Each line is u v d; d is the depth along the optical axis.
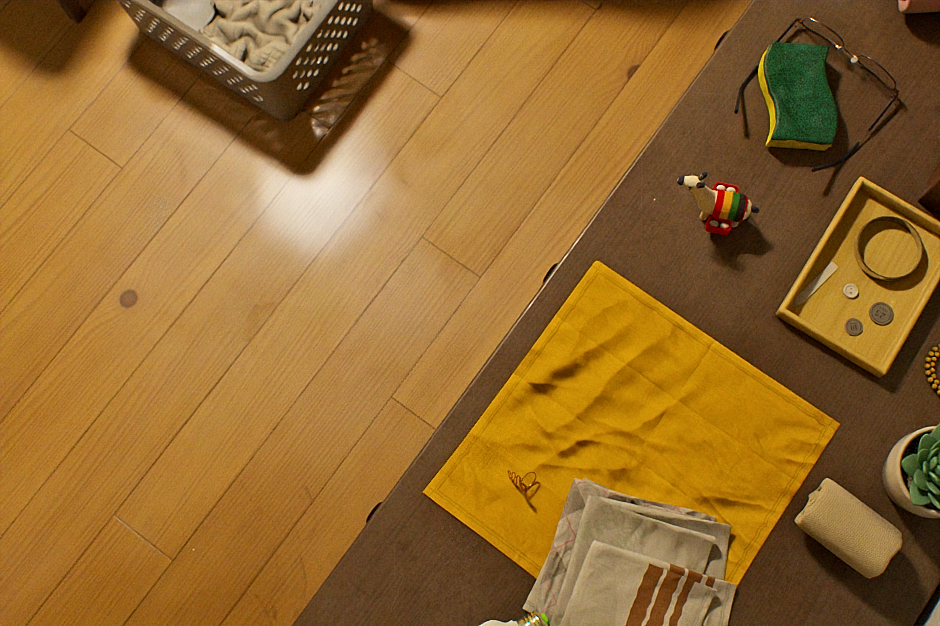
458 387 2.029
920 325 1.208
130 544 1.969
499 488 1.170
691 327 1.209
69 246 2.095
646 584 1.131
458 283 2.073
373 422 2.015
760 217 1.238
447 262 2.083
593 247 1.231
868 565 1.103
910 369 1.197
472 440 1.182
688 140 1.259
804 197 1.243
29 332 2.058
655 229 1.235
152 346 2.050
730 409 1.188
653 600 1.127
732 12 2.196
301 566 1.958
